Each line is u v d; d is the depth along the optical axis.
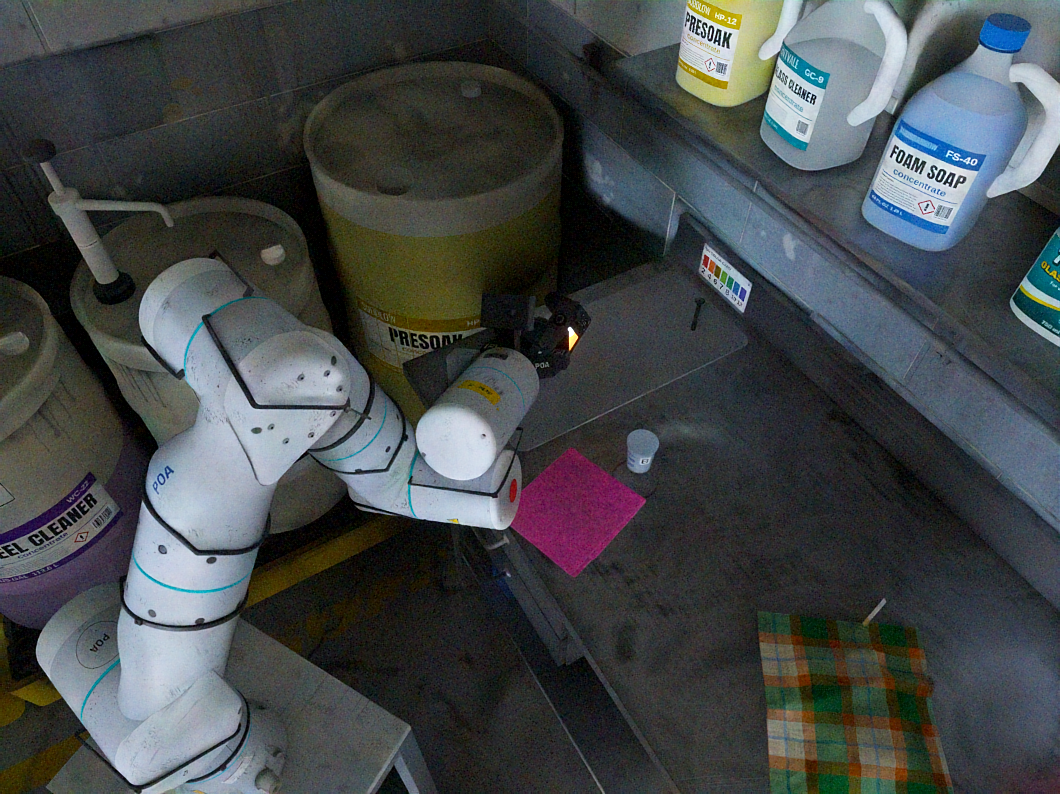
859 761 0.952
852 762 0.951
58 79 1.549
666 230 1.648
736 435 1.306
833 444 1.295
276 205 2.018
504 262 1.690
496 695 1.895
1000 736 0.988
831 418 1.331
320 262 2.221
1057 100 0.711
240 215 1.750
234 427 0.581
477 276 1.682
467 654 1.962
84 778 1.038
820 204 0.908
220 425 0.583
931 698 1.020
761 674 1.041
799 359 1.393
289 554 1.983
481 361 0.962
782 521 1.197
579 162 1.858
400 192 1.562
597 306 1.504
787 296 1.391
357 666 1.939
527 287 1.793
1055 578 1.084
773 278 1.405
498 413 0.874
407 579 2.096
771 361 1.417
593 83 1.667
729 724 0.998
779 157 0.971
